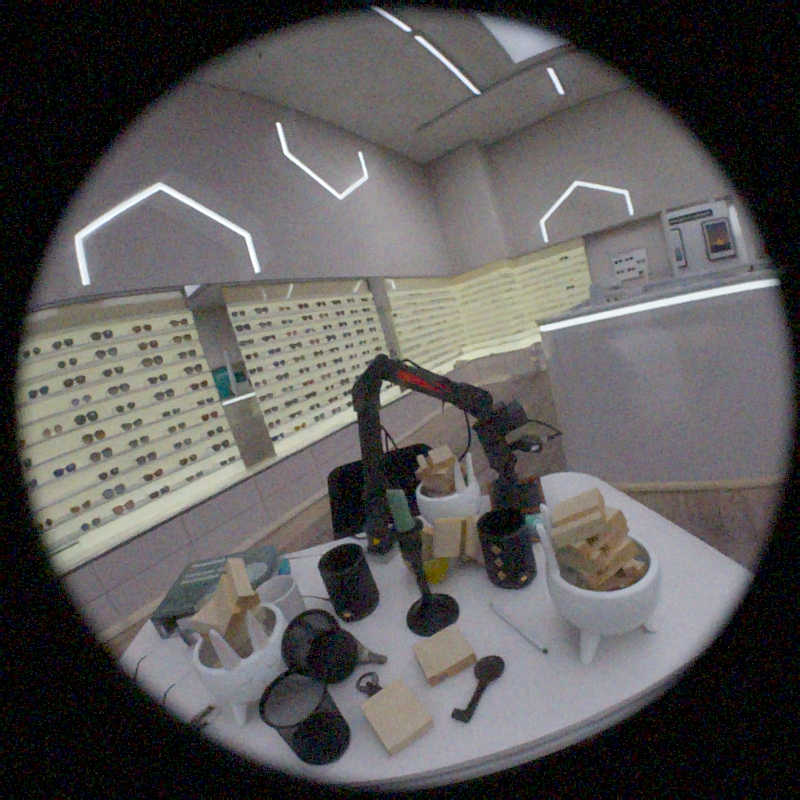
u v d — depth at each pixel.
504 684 0.407
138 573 1.899
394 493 0.512
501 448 0.761
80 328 1.919
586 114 4.454
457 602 0.578
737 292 1.336
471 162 5.187
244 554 0.851
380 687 0.440
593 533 0.381
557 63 3.401
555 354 1.902
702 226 5.212
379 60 2.954
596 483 0.856
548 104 4.392
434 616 0.538
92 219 1.869
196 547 2.207
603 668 0.381
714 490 1.653
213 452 2.485
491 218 5.305
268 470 2.734
